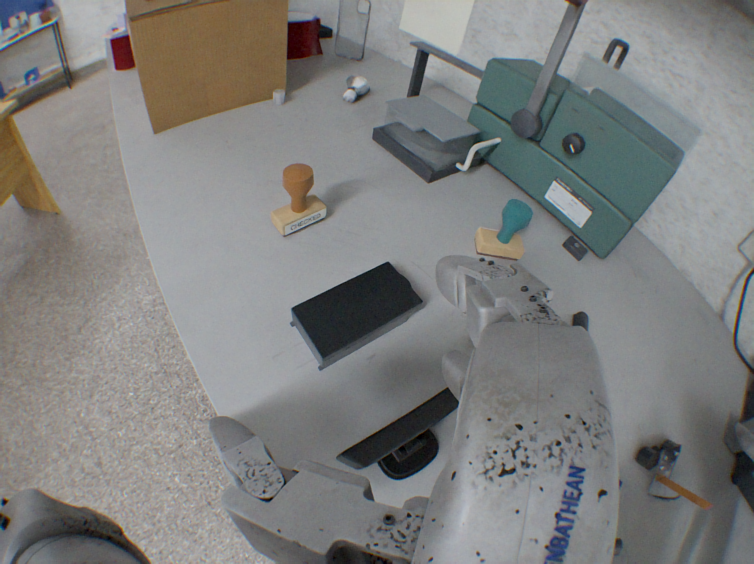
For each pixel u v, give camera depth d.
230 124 0.497
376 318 0.302
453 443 0.064
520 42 0.523
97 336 1.086
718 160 0.347
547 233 0.452
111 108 2.111
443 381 0.302
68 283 1.182
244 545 0.804
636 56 0.376
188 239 0.348
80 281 1.203
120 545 0.073
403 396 0.288
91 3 2.032
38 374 0.918
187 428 0.985
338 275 0.352
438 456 0.260
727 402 0.327
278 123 0.512
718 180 0.360
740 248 0.357
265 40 0.464
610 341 0.358
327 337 0.283
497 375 0.070
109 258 1.305
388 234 0.397
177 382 1.069
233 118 0.509
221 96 0.495
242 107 0.535
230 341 0.290
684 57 0.314
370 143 0.509
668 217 0.462
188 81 0.435
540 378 0.066
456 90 0.702
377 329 0.299
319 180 0.437
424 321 0.336
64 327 1.064
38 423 0.814
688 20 0.274
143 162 0.416
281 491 0.077
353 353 0.305
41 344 0.990
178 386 1.062
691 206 0.418
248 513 0.070
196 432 0.985
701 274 0.443
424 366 0.308
